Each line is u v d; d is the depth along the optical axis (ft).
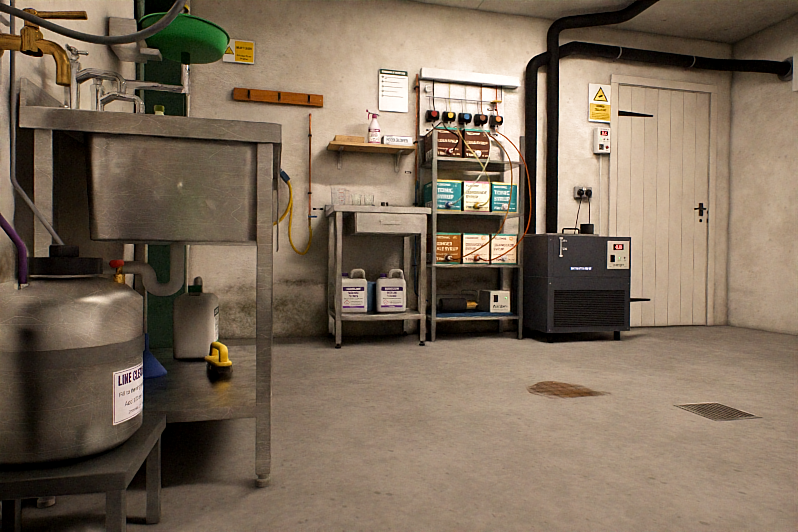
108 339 2.767
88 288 2.749
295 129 11.499
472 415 5.908
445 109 12.219
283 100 11.361
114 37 1.933
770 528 3.463
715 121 14.181
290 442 4.996
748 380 7.752
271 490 3.964
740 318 14.067
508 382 7.502
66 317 2.613
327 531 3.377
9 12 1.866
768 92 13.298
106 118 3.667
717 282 14.396
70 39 4.580
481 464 4.503
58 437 2.603
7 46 2.841
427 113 11.891
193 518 3.530
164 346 10.030
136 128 3.715
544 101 13.024
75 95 4.009
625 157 13.561
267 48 11.332
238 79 11.227
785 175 12.858
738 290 14.113
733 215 14.299
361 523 3.484
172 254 4.460
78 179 4.770
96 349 2.702
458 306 11.422
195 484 4.059
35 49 2.862
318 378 7.634
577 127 13.239
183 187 3.927
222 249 11.182
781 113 12.953
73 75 3.996
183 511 3.626
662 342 11.272
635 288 13.692
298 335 11.611
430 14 12.259
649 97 13.713
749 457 4.708
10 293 2.601
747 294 13.853
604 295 11.230
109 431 2.779
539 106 12.982
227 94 11.182
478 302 11.720
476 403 6.403
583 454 4.755
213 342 5.285
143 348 3.089
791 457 4.717
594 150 13.262
